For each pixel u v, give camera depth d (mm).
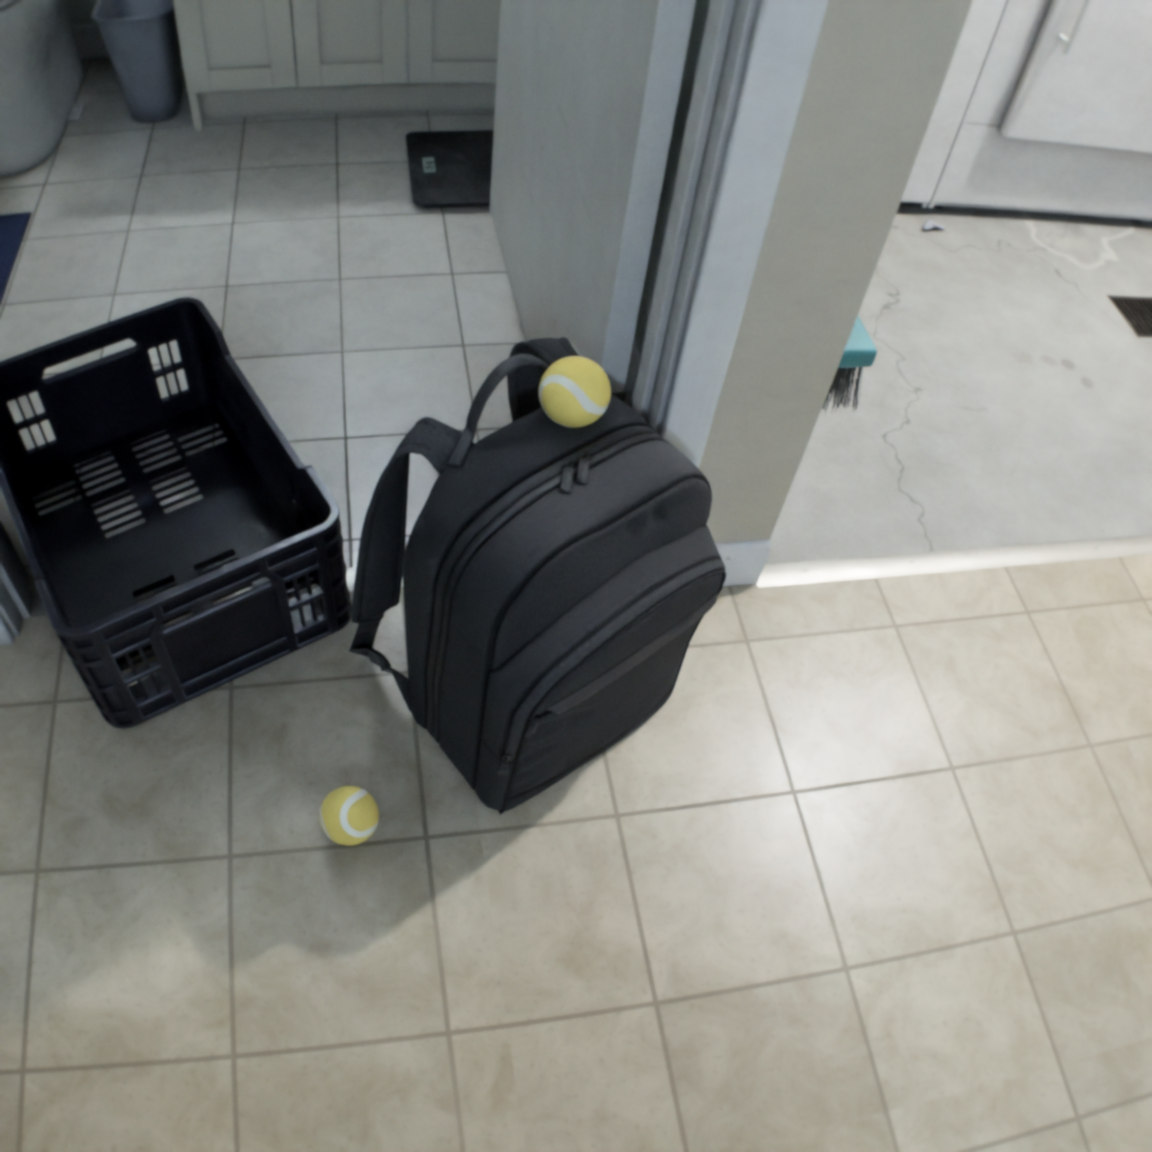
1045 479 1612
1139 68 1781
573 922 1110
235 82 1933
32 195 1853
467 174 1947
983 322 1860
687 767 1239
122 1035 984
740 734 1273
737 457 1209
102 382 1373
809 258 973
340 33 1898
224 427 1489
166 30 1873
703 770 1238
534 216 1488
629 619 945
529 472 909
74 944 1035
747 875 1160
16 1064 951
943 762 1273
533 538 873
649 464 932
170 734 1199
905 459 1604
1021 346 1828
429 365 1630
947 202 2051
